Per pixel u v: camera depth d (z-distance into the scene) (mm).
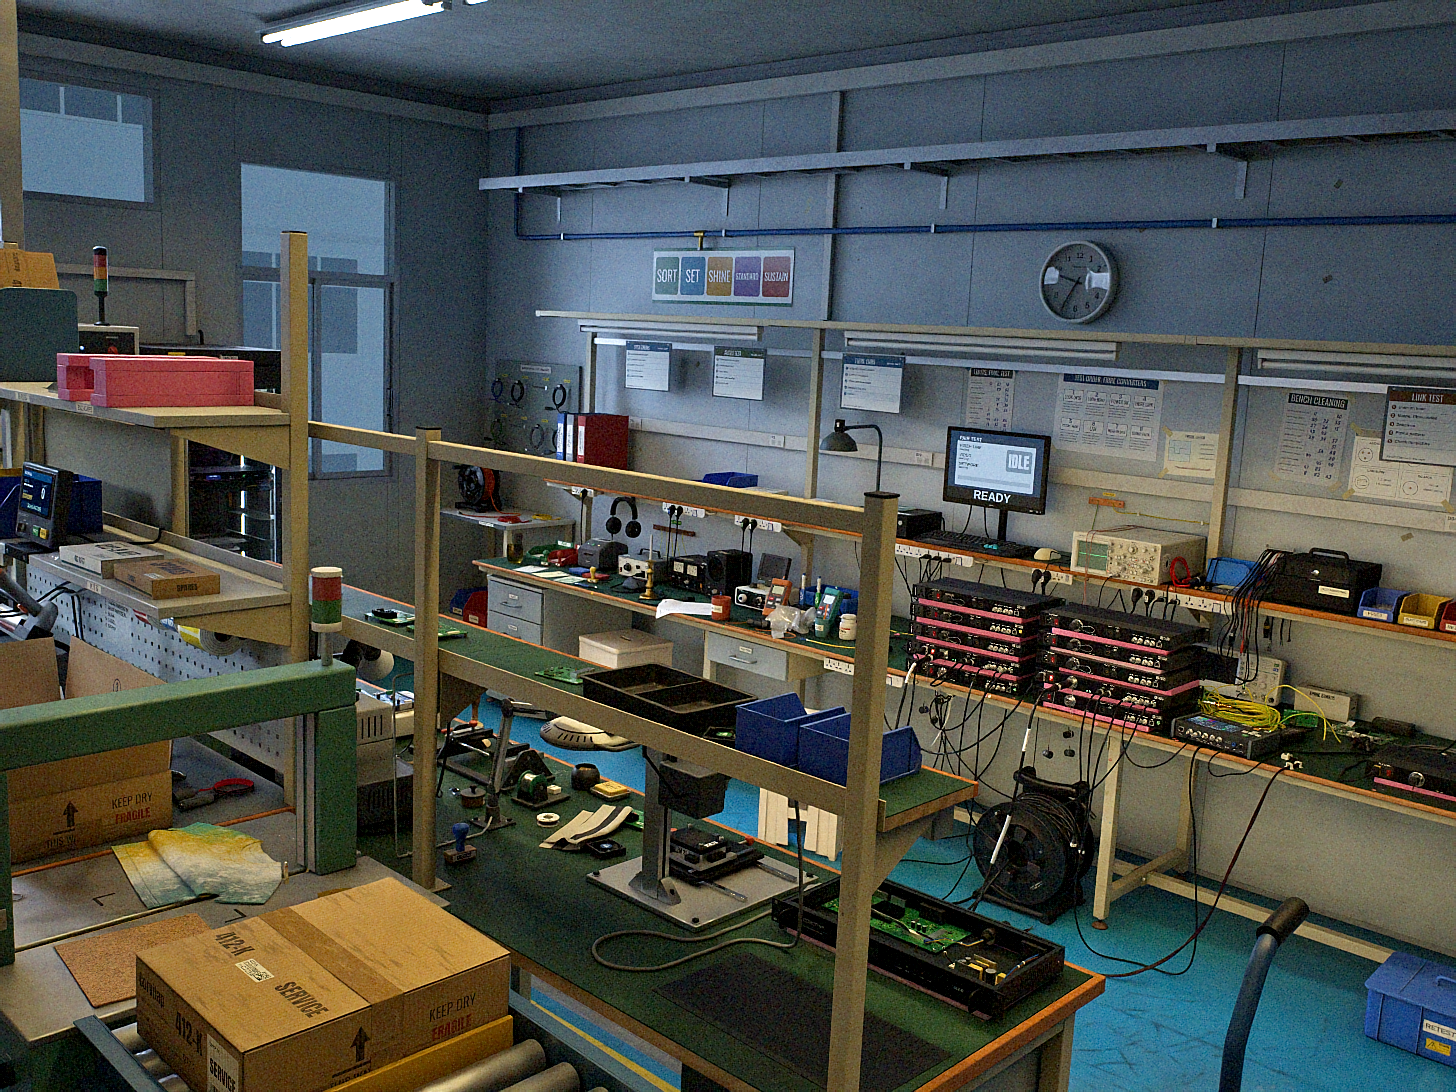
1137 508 4791
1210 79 4478
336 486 6866
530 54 5879
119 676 2691
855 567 5715
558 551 6457
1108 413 4838
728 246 6073
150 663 3169
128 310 5985
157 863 2363
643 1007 2092
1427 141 4033
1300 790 4467
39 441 3680
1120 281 4764
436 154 7009
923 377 5389
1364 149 4160
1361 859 4346
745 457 6109
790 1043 2004
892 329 4935
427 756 2432
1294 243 4332
